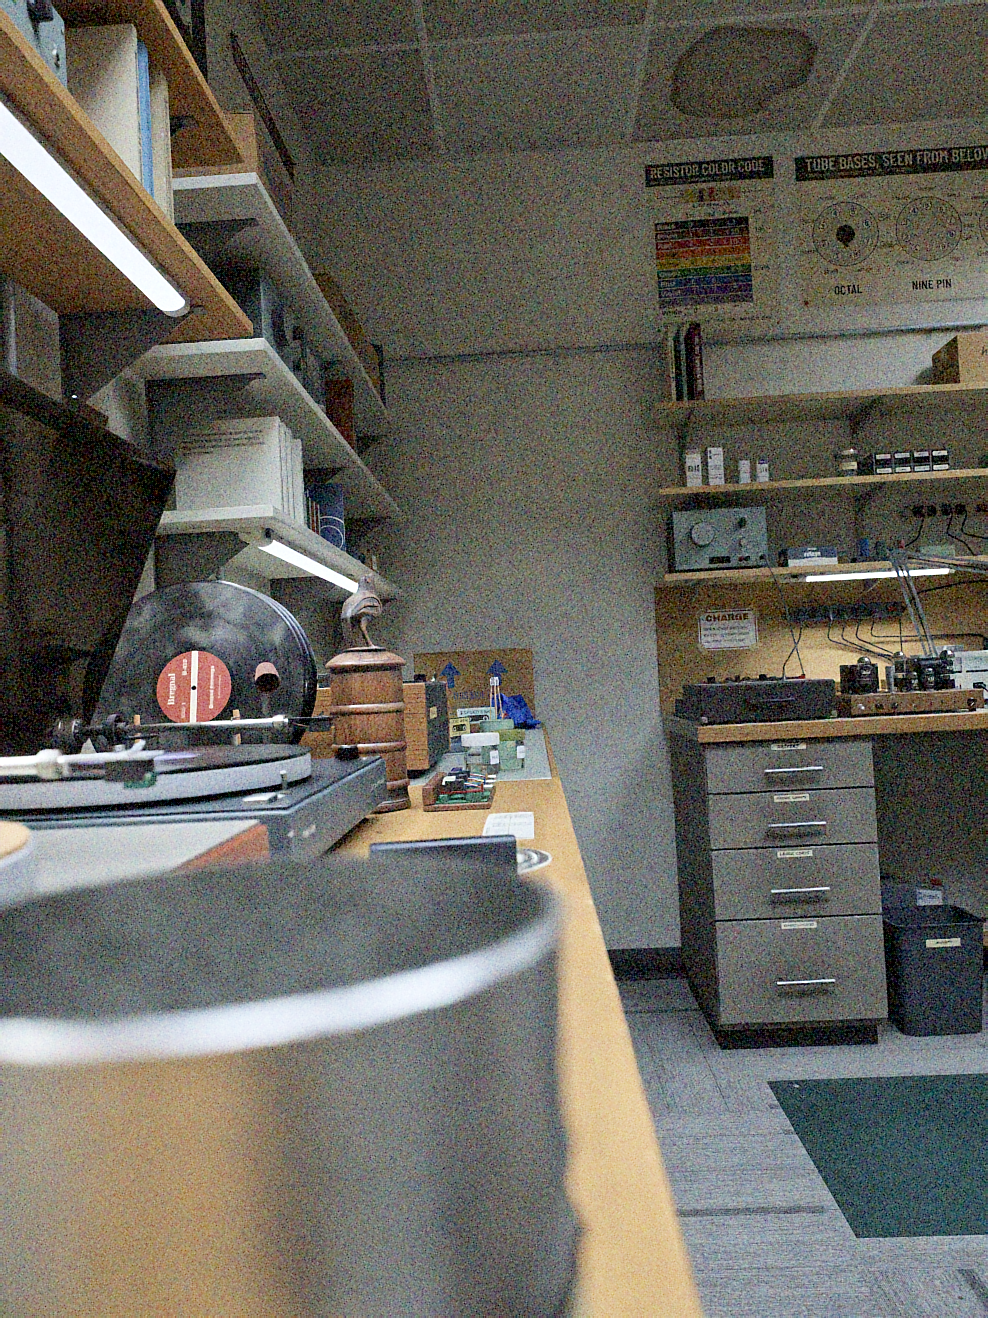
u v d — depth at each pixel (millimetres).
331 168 3309
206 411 1653
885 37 2770
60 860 505
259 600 1326
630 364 3265
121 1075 99
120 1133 100
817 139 3250
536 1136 127
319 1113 104
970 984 2612
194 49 2082
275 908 197
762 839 2537
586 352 3272
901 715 2549
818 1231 1752
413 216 3303
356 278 3308
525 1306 121
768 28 2702
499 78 2862
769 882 2534
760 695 2562
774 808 2537
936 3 2635
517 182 3290
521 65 2807
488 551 3275
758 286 3243
